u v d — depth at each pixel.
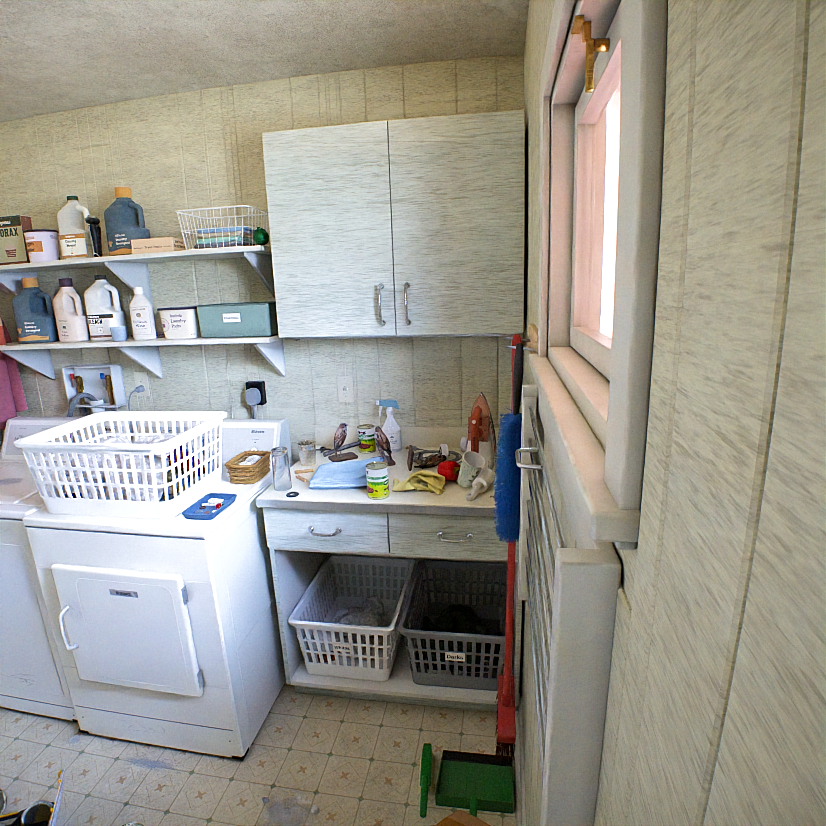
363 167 1.746
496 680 1.897
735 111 0.196
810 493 0.150
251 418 2.390
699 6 0.226
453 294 1.801
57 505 1.662
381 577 2.403
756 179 0.181
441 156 1.698
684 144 0.254
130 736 1.826
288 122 2.049
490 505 1.654
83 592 1.651
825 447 0.143
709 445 0.228
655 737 0.293
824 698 0.138
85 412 2.480
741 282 0.196
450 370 2.188
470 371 2.176
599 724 0.434
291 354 2.283
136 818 1.559
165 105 2.108
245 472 1.903
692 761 0.234
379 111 1.986
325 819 1.562
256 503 1.779
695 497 0.244
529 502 1.105
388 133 1.708
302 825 1.543
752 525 0.189
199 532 1.547
